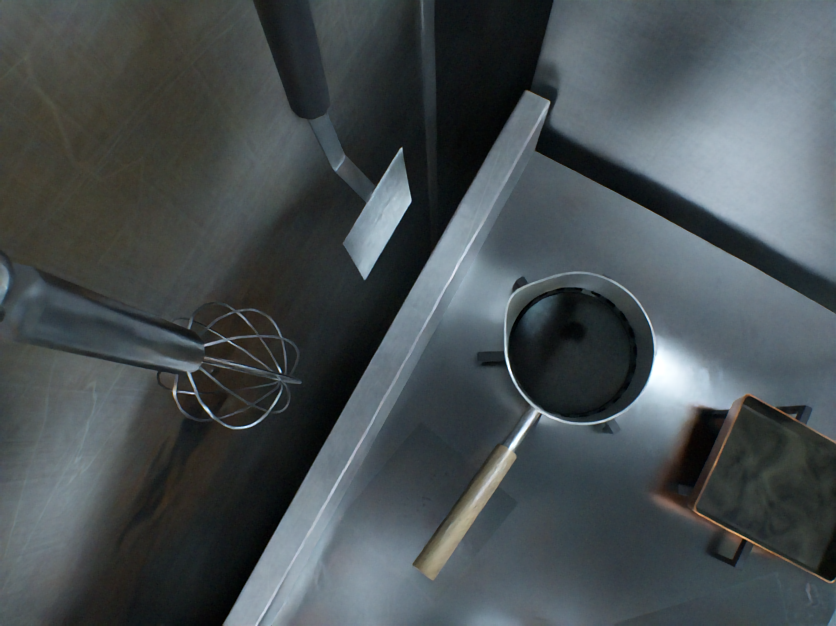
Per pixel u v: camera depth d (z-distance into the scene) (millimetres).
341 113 461
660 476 672
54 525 351
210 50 277
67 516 362
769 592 647
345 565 660
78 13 196
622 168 714
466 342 702
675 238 721
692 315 704
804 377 690
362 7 399
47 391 287
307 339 695
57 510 347
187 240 346
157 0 228
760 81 469
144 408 397
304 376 767
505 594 652
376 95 509
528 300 642
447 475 676
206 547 725
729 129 546
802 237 637
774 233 661
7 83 184
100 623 502
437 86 666
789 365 692
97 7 202
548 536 663
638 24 486
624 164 703
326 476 560
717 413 668
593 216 727
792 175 553
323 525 629
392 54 494
